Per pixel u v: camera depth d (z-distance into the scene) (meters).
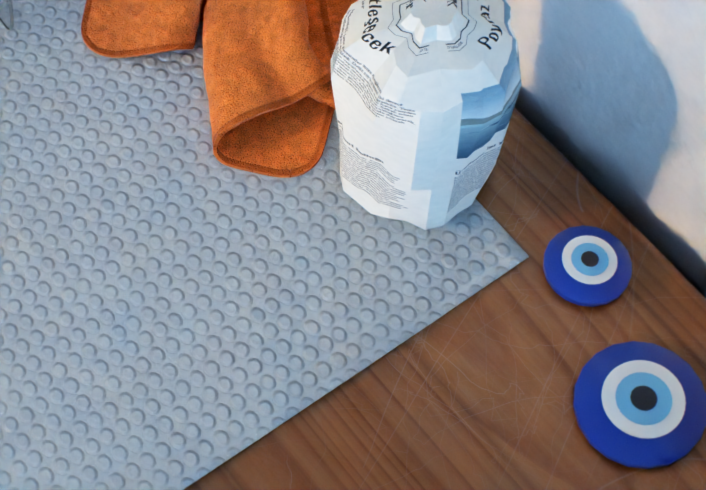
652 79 0.648
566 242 0.686
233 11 0.741
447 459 0.645
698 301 0.679
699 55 0.606
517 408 0.656
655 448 0.633
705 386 0.657
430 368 0.667
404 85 0.601
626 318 0.676
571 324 0.675
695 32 0.600
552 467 0.641
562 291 0.677
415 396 0.661
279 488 0.642
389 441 0.651
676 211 0.693
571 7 0.671
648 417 0.639
